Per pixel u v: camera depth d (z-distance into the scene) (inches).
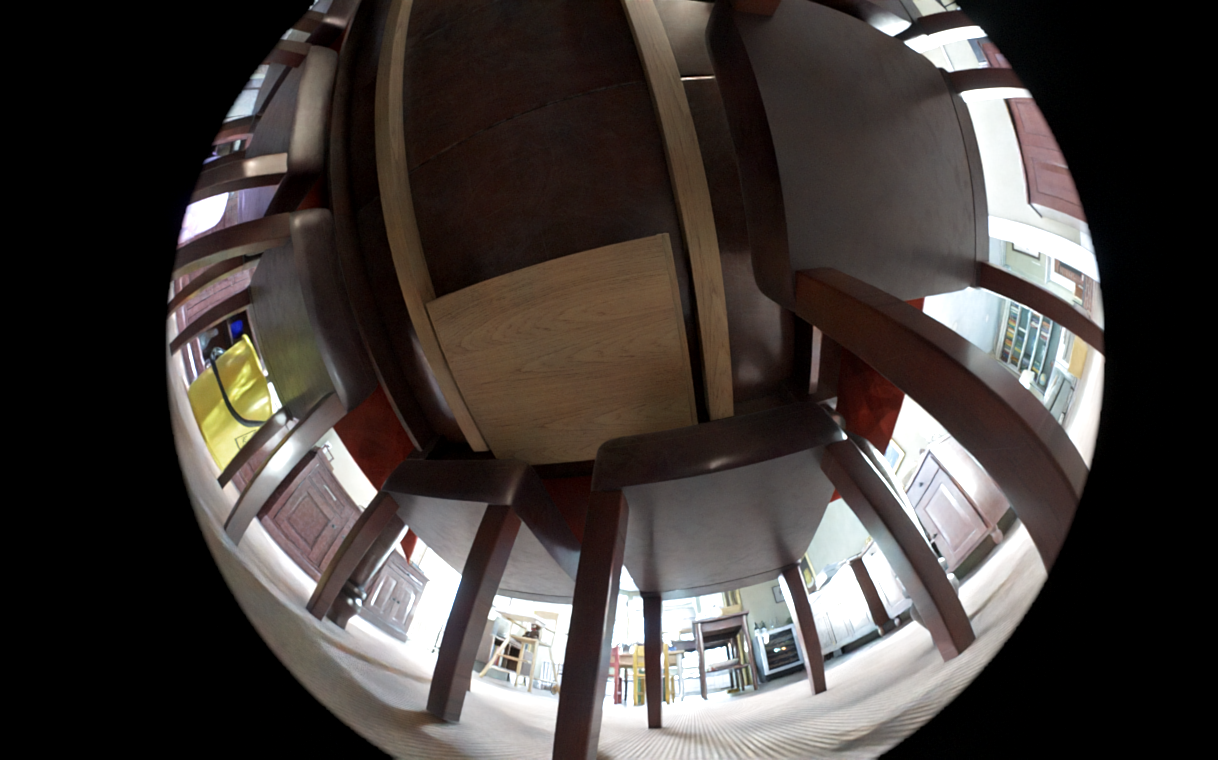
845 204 8.64
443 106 16.70
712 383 25.07
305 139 6.53
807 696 8.48
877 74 5.59
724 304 22.29
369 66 11.54
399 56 11.84
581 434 25.72
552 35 14.55
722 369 24.53
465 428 27.63
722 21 6.18
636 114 18.39
